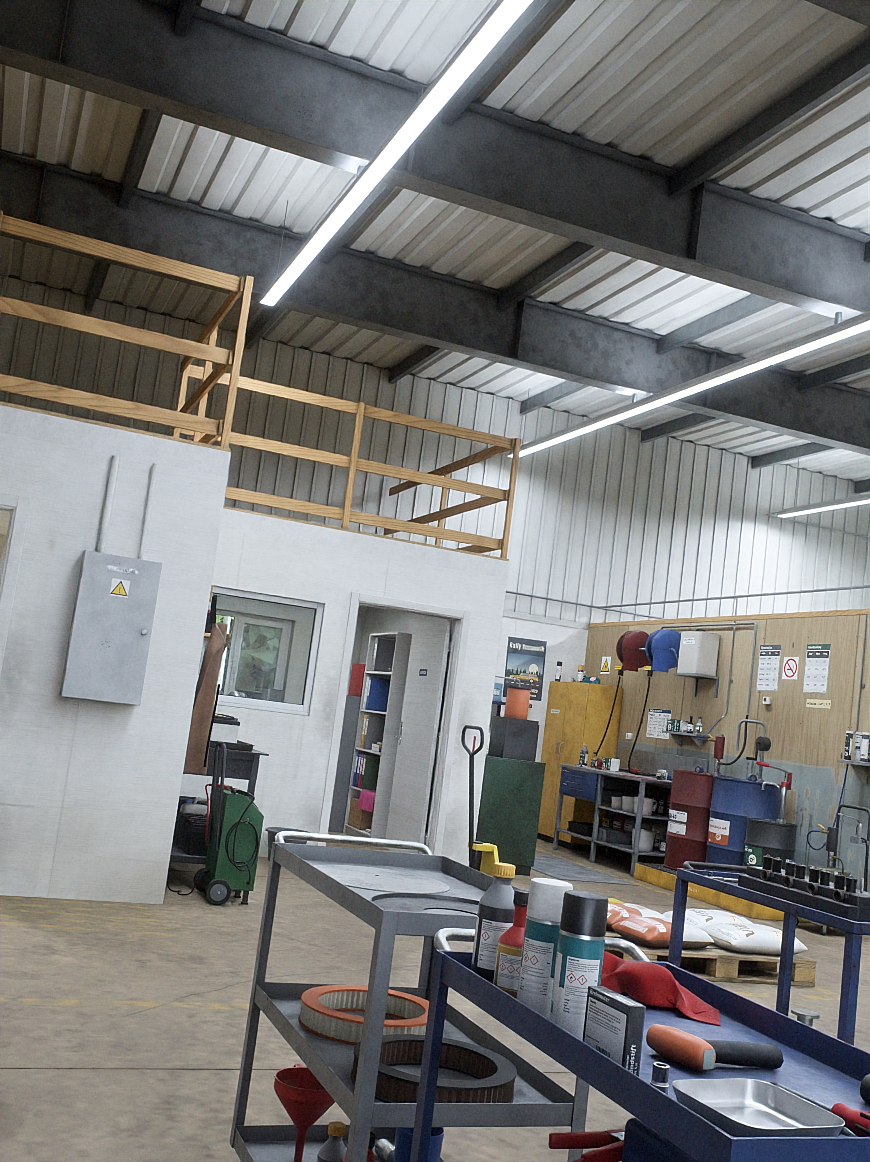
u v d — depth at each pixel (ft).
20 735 20.460
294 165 27.420
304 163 27.065
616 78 21.971
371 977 7.081
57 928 18.174
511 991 5.765
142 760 21.205
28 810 20.440
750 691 34.883
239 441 29.606
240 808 22.146
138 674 20.798
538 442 40.573
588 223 24.576
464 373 42.055
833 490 49.793
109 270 35.930
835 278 26.950
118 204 29.735
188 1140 10.427
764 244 26.252
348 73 22.747
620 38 20.718
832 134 23.131
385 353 40.903
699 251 25.587
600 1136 5.675
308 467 41.181
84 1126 10.452
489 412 43.948
